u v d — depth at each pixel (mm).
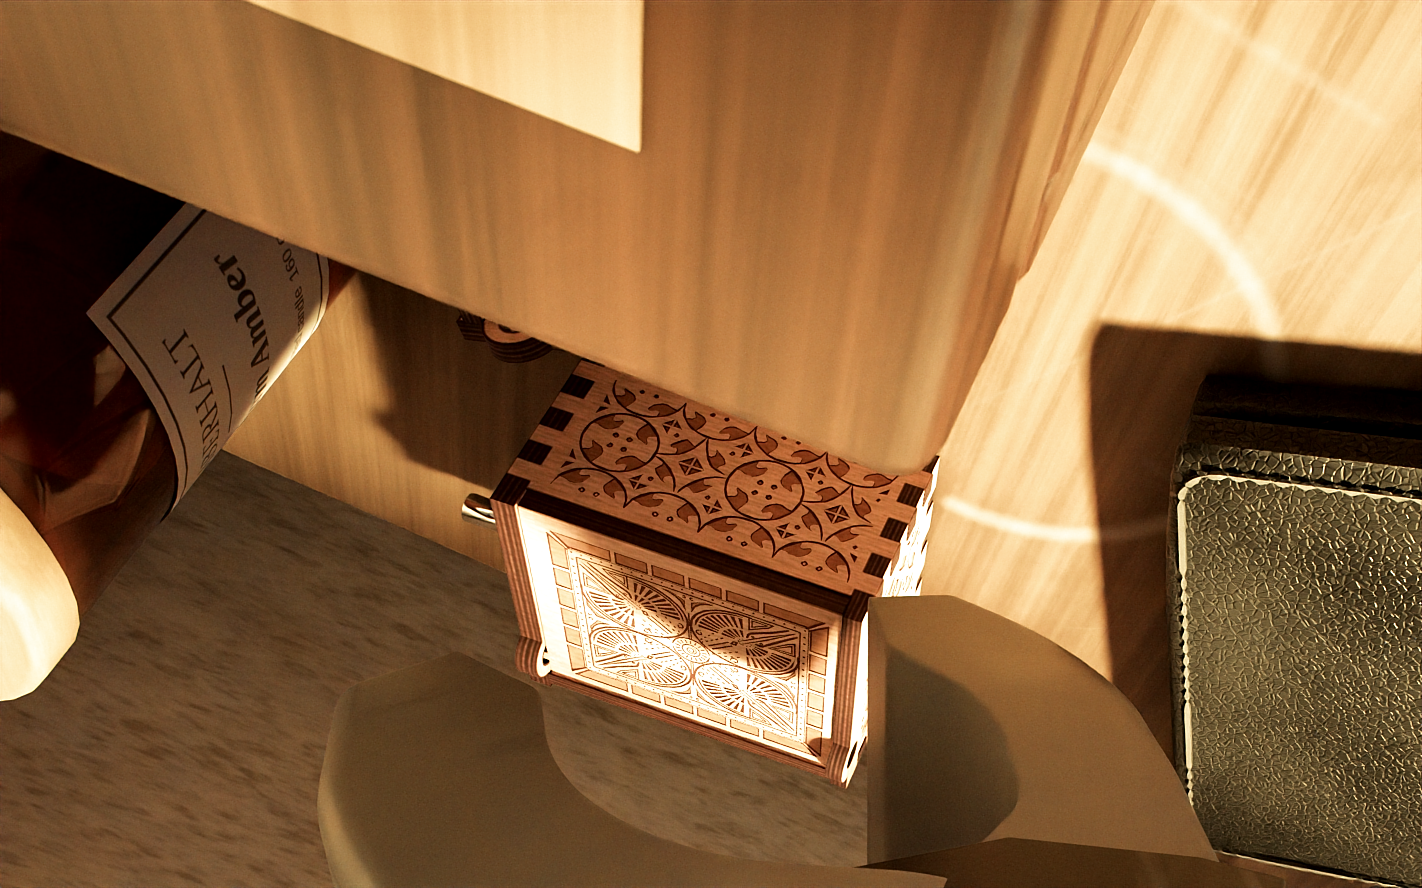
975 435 263
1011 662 190
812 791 464
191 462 233
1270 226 211
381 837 154
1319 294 218
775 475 264
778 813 458
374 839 154
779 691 277
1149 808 159
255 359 237
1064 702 178
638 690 294
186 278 217
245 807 422
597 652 287
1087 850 150
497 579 470
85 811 411
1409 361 222
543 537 262
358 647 450
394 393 307
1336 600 241
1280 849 304
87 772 416
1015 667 188
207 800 420
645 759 456
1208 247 217
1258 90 196
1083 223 221
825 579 254
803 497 263
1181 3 190
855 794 467
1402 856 292
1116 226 220
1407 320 216
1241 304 223
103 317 207
